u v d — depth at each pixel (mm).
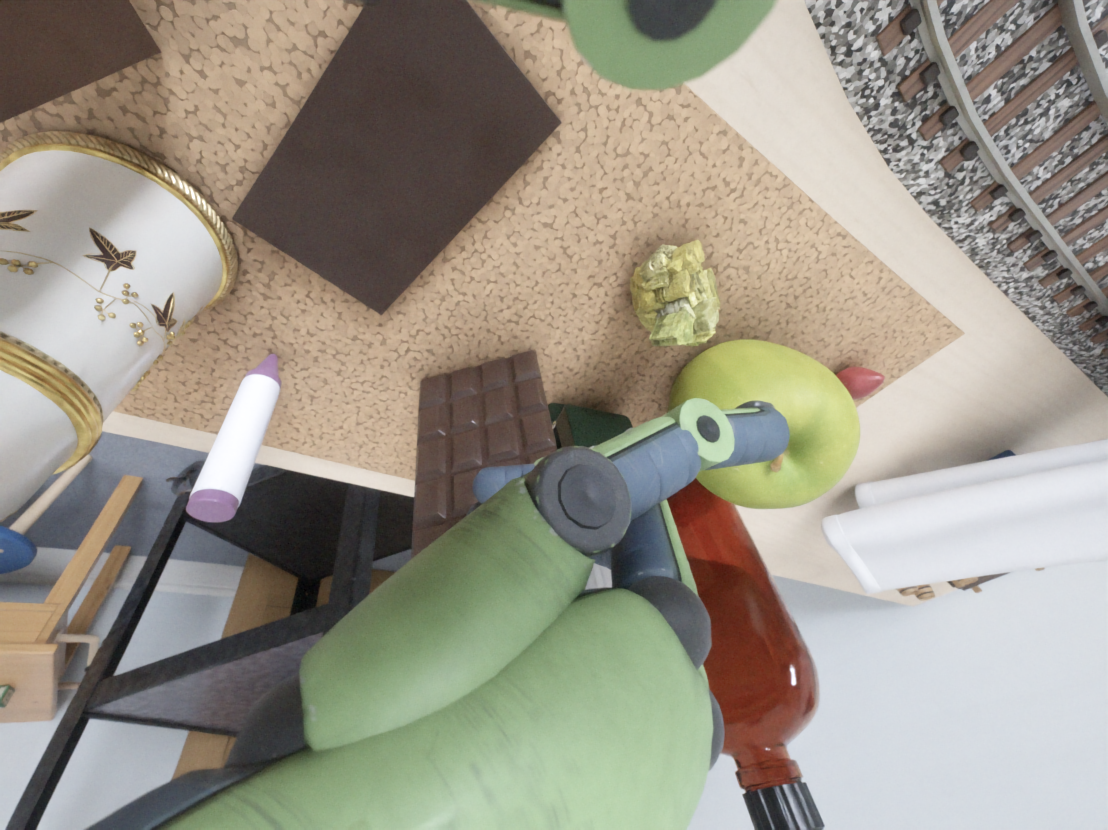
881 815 720
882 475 432
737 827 875
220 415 272
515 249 225
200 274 185
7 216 140
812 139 209
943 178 227
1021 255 267
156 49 157
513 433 230
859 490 424
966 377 346
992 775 643
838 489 440
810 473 233
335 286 225
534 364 259
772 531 484
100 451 1404
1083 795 581
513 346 266
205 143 178
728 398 231
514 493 87
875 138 212
